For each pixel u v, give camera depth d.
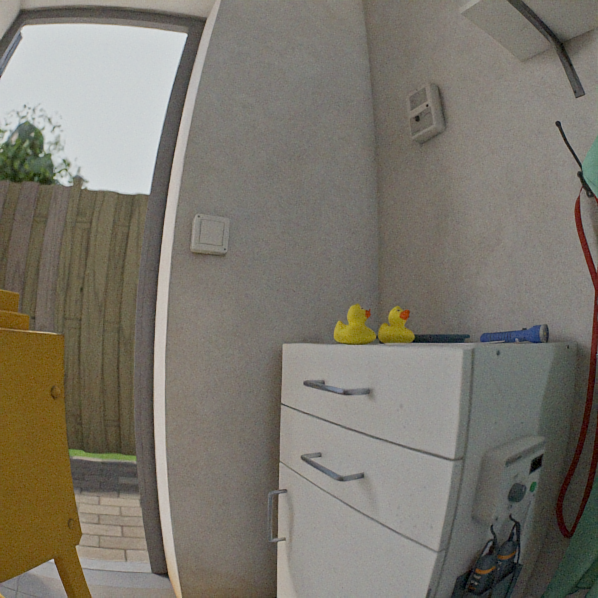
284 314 0.991
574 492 0.477
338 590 0.516
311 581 0.599
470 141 0.825
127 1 1.078
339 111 1.146
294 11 1.123
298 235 1.032
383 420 0.499
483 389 0.403
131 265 2.343
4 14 0.745
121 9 1.119
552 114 0.598
